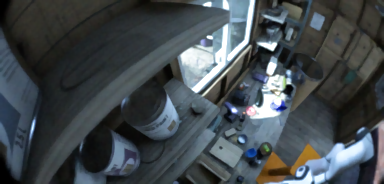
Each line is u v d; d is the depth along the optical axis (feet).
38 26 0.260
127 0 0.720
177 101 1.205
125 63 0.278
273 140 2.789
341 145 1.264
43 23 0.287
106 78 0.253
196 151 1.677
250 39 3.237
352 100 3.789
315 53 5.000
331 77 4.775
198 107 1.074
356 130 2.572
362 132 0.604
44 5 0.228
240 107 3.543
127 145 0.775
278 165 4.368
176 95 1.251
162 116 0.744
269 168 4.384
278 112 3.267
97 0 0.544
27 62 0.263
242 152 2.640
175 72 1.417
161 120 0.753
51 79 0.320
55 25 0.379
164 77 1.524
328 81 5.075
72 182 0.386
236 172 2.450
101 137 0.639
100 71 0.275
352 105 3.654
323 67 4.980
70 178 0.409
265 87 3.886
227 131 3.072
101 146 0.599
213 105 1.142
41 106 0.221
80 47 0.443
